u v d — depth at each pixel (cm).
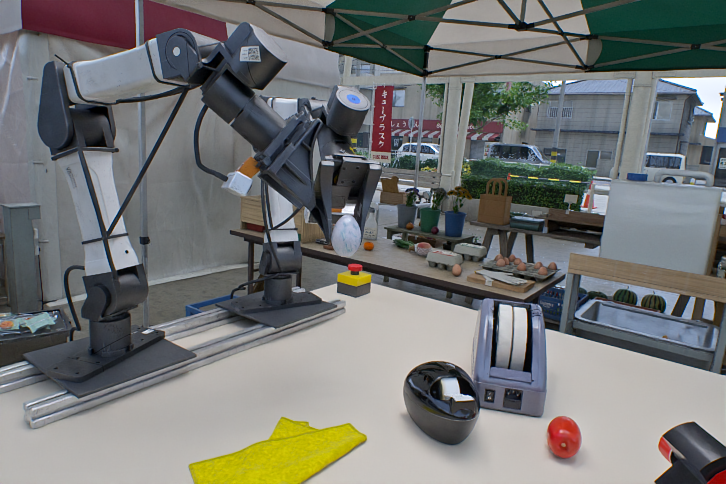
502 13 407.8
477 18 425.7
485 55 454.9
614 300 391.2
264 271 108.2
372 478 62.1
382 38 435.2
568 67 413.9
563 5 379.1
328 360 94.7
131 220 403.0
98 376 75.7
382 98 988.8
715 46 356.2
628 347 192.5
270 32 335.8
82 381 73.6
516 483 62.8
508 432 74.2
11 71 342.2
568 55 416.3
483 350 81.3
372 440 70.0
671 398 88.0
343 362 94.3
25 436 66.0
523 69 439.3
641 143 766.4
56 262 357.0
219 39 430.3
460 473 64.1
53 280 357.4
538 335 81.9
